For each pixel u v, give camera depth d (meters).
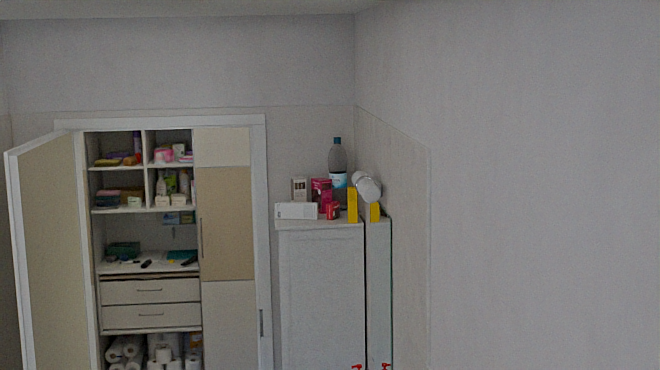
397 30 2.471
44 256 3.021
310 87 3.659
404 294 2.447
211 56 3.600
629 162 0.921
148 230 5.783
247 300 5.319
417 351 2.259
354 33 3.626
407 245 2.365
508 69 1.364
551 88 1.163
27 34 3.520
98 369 5.362
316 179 3.554
